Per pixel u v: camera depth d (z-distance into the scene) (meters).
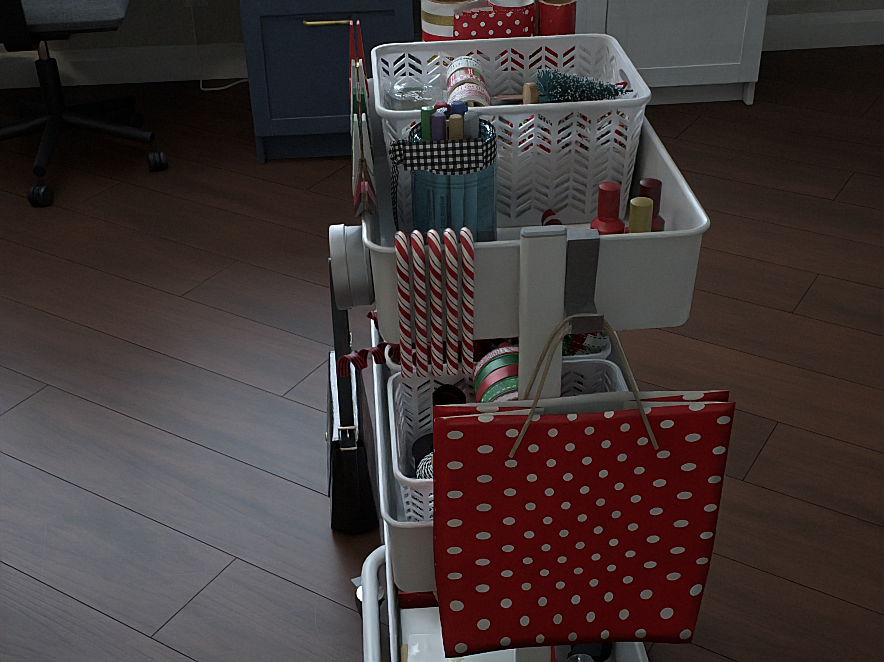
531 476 0.986
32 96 3.479
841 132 3.083
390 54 1.223
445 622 1.071
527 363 0.957
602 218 0.996
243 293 2.431
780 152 2.983
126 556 1.754
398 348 1.219
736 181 2.840
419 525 1.063
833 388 2.081
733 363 2.157
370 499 1.745
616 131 1.099
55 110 2.964
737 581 1.675
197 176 2.951
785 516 1.792
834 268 2.456
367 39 2.840
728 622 1.608
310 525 1.802
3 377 2.181
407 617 1.401
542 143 1.086
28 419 2.064
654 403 0.970
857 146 3.001
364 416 1.798
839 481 1.860
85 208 2.805
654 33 3.129
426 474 1.112
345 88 2.902
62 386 2.150
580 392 1.258
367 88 1.217
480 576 1.045
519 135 1.125
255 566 1.727
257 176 2.942
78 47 3.508
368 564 1.587
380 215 1.174
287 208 2.777
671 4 3.090
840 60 3.565
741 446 1.944
